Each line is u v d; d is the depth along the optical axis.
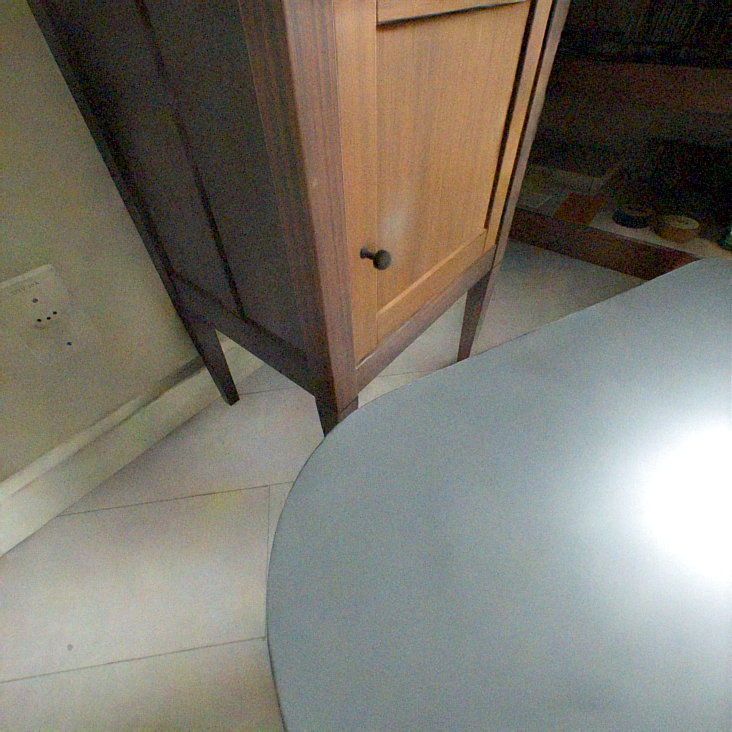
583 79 0.864
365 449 0.202
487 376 0.234
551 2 0.390
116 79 0.345
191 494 0.633
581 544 0.165
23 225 0.435
